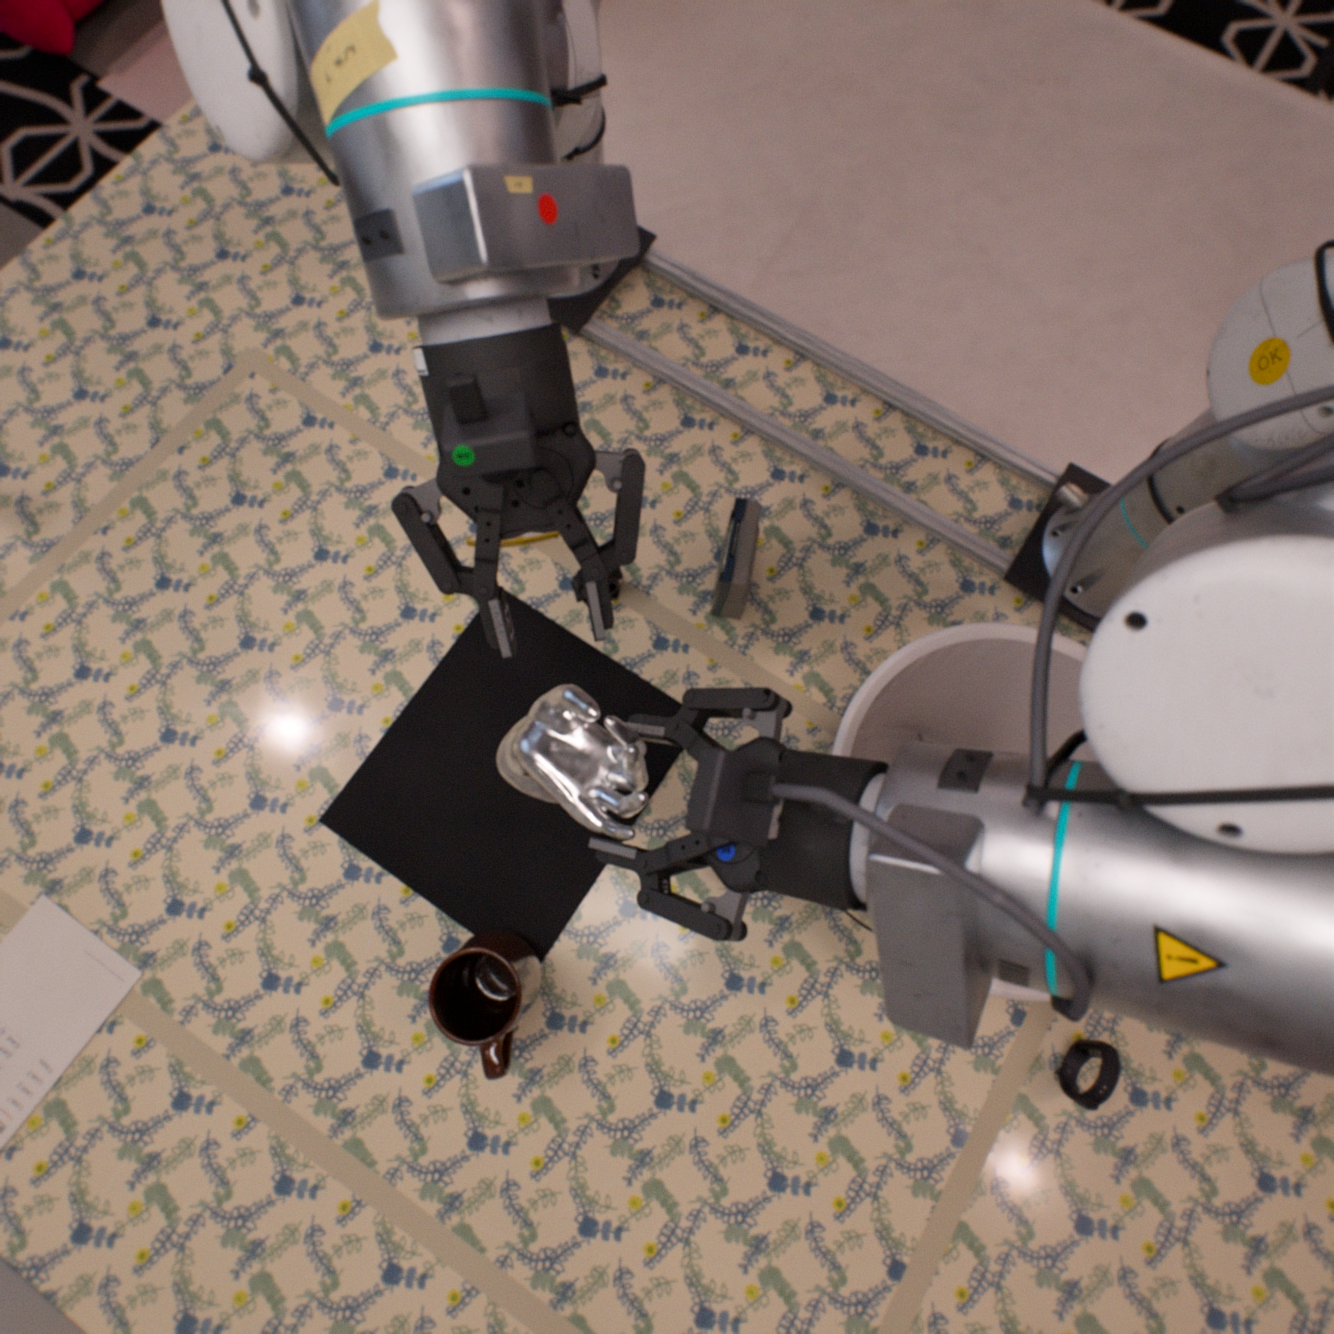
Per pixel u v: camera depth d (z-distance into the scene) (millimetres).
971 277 1934
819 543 884
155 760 807
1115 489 288
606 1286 684
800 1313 680
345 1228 694
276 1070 728
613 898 775
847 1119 723
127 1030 736
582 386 937
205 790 800
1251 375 509
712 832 302
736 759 311
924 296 1916
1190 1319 683
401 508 384
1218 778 231
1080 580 823
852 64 2124
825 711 830
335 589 862
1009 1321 681
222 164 1025
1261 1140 722
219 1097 722
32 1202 697
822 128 2061
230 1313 676
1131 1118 726
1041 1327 680
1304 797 218
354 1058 732
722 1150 715
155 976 750
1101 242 1968
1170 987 252
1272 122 2081
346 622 852
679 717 434
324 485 897
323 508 889
